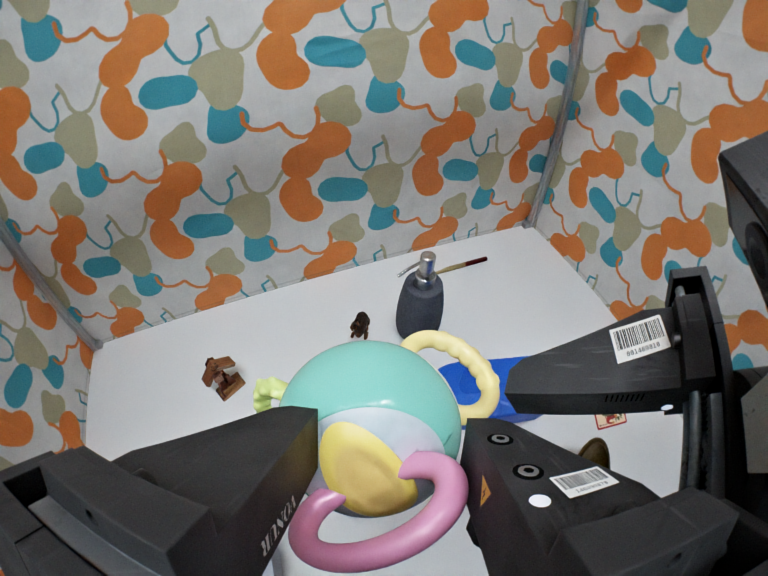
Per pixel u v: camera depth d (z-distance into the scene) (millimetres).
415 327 527
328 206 574
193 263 537
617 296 596
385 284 680
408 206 644
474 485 78
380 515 109
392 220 657
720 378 55
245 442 70
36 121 199
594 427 446
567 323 607
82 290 439
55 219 319
